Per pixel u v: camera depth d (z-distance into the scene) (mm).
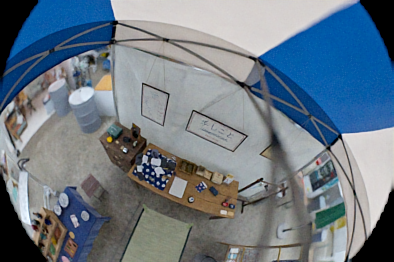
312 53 288
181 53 894
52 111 1648
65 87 1631
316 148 1042
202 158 1728
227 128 1177
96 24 562
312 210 1937
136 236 1132
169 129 1577
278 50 481
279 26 291
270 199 170
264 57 695
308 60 354
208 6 360
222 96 1098
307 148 1127
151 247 1081
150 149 1588
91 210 781
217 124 1182
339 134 750
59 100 1519
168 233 1356
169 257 1033
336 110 491
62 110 1719
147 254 961
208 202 1320
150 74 1116
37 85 1348
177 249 1181
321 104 677
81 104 1481
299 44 309
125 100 1444
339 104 388
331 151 842
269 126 298
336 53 164
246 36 530
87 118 1750
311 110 813
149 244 1110
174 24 742
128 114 1610
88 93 1693
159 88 1182
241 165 1595
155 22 749
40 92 1564
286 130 1042
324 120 797
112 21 715
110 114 2504
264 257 89
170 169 1219
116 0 355
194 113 1179
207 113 1215
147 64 1027
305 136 1000
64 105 1736
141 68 1087
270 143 260
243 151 1402
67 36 345
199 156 1712
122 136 1487
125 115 1641
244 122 1172
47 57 252
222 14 394
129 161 1302
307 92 729
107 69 3732
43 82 1586
